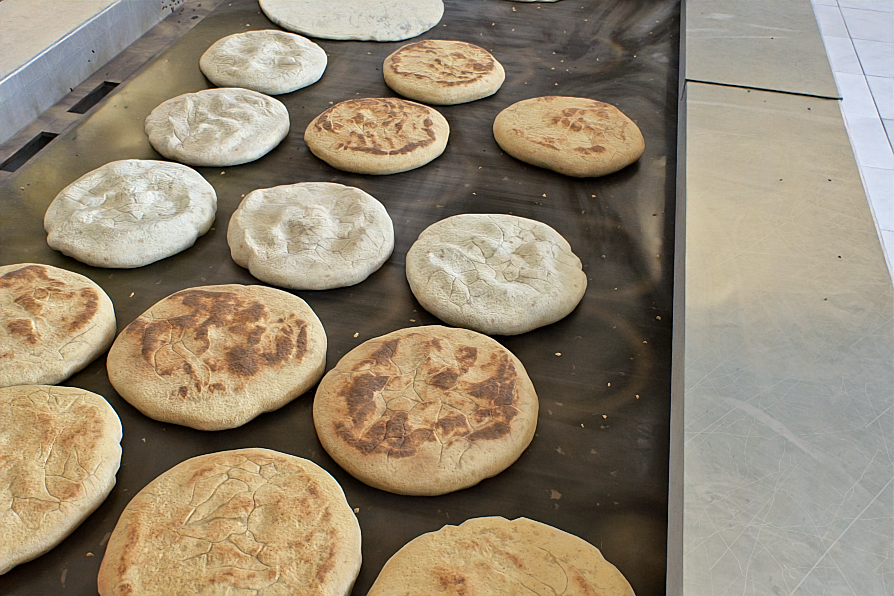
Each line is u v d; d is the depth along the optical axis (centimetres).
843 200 50.0
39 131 60.8
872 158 246.5
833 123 57.6
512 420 38.2
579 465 38.2
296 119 62.2
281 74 64.4
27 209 52.0
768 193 50.3
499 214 51.5
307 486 34.9
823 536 31.7
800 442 35.3
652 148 60.9
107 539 34.3
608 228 52.9
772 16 72.0
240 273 48.0
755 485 33.4
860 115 267.5
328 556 32.4
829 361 39.2
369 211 50.3
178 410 38.4
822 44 67.7
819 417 36.4
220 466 35.3
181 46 71.2
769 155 53.8
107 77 67.8
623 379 42.6
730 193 50.1
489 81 65.4
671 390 42.0
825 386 37.9
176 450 38.0
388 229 49.8
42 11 66.7
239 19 76.1
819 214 48.7
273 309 43.4
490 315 44.0
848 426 36.1
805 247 46.1
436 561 32.4
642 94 67.5
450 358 41.1
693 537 31.5
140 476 36.8
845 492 33.3
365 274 47.1
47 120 62.0
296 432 39.1
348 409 38.0
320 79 67.4
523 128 59.0
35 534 32.9
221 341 41.3
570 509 36.4
